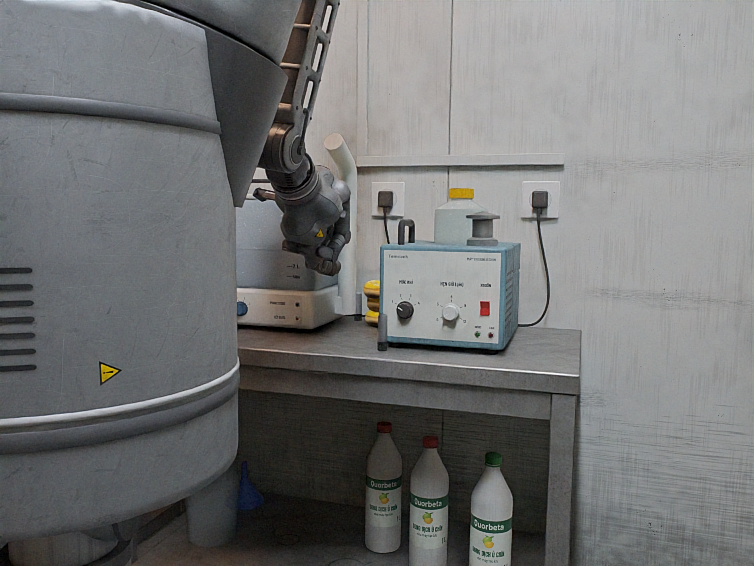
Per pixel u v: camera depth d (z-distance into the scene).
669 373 1.489
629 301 1.499
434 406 1.169
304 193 1.141
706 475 1.487
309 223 1.187
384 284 1.258
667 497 1.517
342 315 1.559
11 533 0.497
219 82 0.583
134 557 1.433
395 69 1.609
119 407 0.521
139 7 0.507
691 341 1.468
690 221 1.445
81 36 0.481
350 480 1.757
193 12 0.573
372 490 1.469
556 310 1.550
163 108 0.529
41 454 0.497
